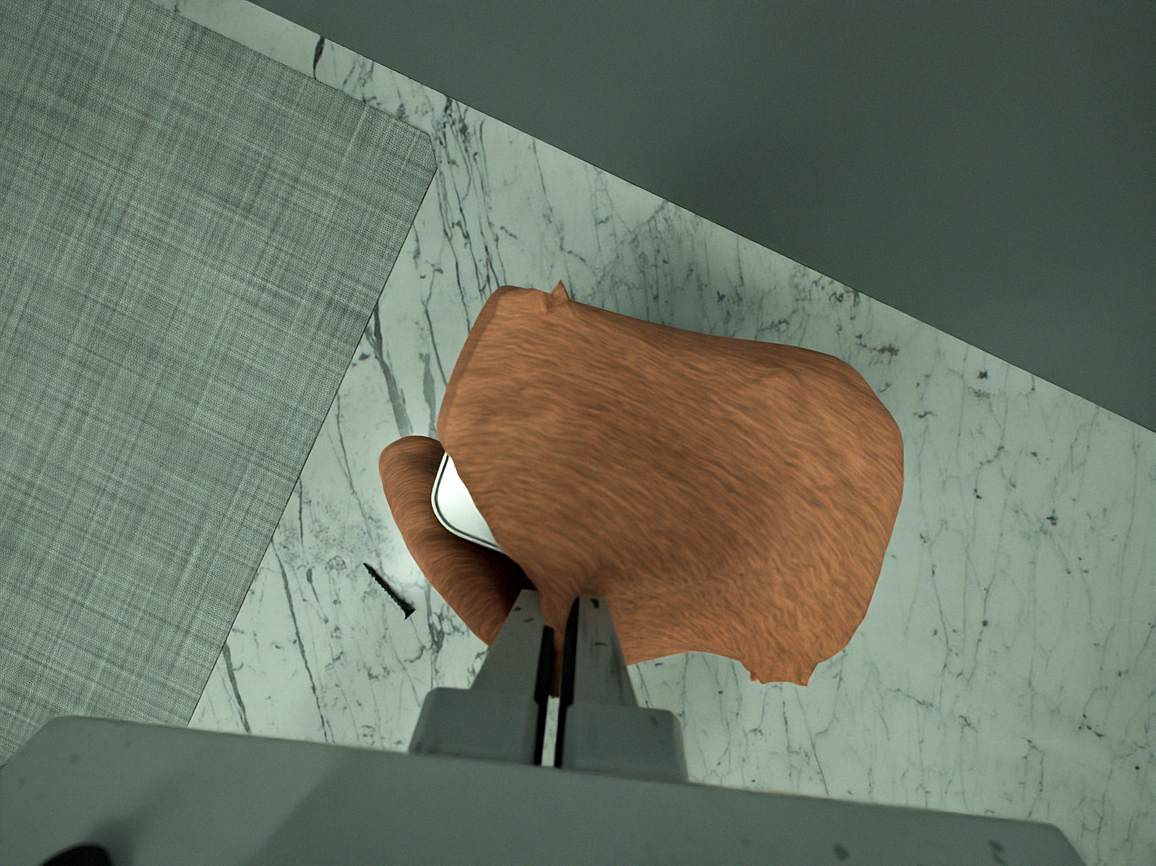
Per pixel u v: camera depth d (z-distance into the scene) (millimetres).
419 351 352
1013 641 352
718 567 130
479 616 131
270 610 363
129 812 56
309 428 354
